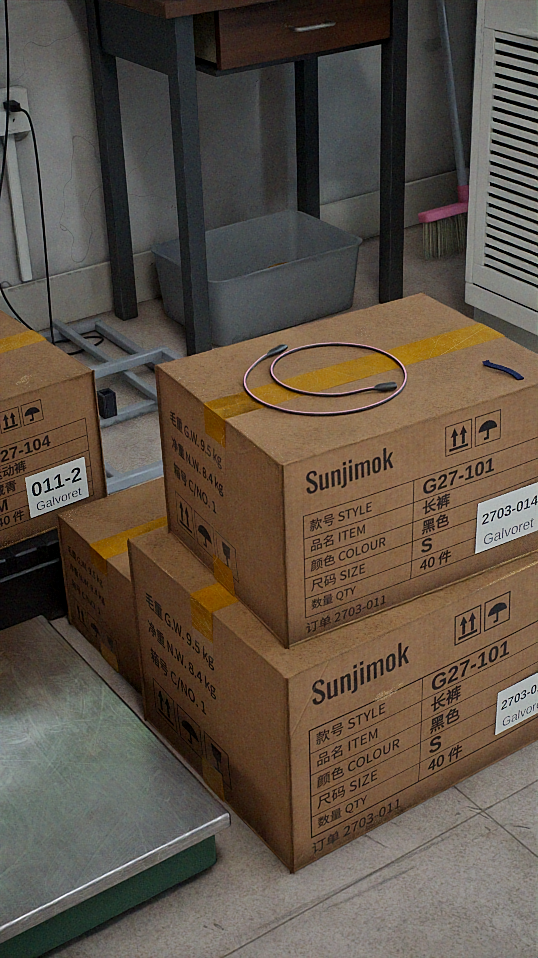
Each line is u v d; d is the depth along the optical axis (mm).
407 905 1602
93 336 3037
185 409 1601
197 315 2828
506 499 1618
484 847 1677
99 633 2008
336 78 3283
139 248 3161
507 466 1596
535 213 2701
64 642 1893
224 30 2594
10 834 1577
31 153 2910
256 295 2951
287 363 1633
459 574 1639
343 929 1574
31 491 2025
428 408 1520
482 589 1636
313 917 1591
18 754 1696
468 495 1583
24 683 1817
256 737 1609
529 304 2792
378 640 1564
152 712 1877
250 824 1713
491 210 2802
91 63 2852
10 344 2097
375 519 1522
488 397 1538
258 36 2642
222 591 1645
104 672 2001
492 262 2849
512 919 1579
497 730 1771
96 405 2037
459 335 1686
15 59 2805
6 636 1909
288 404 1540
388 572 1570
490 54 2661
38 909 1480
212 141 3156
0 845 1562
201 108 3104
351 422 1497
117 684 1976
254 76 3150
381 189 3017
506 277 2825
